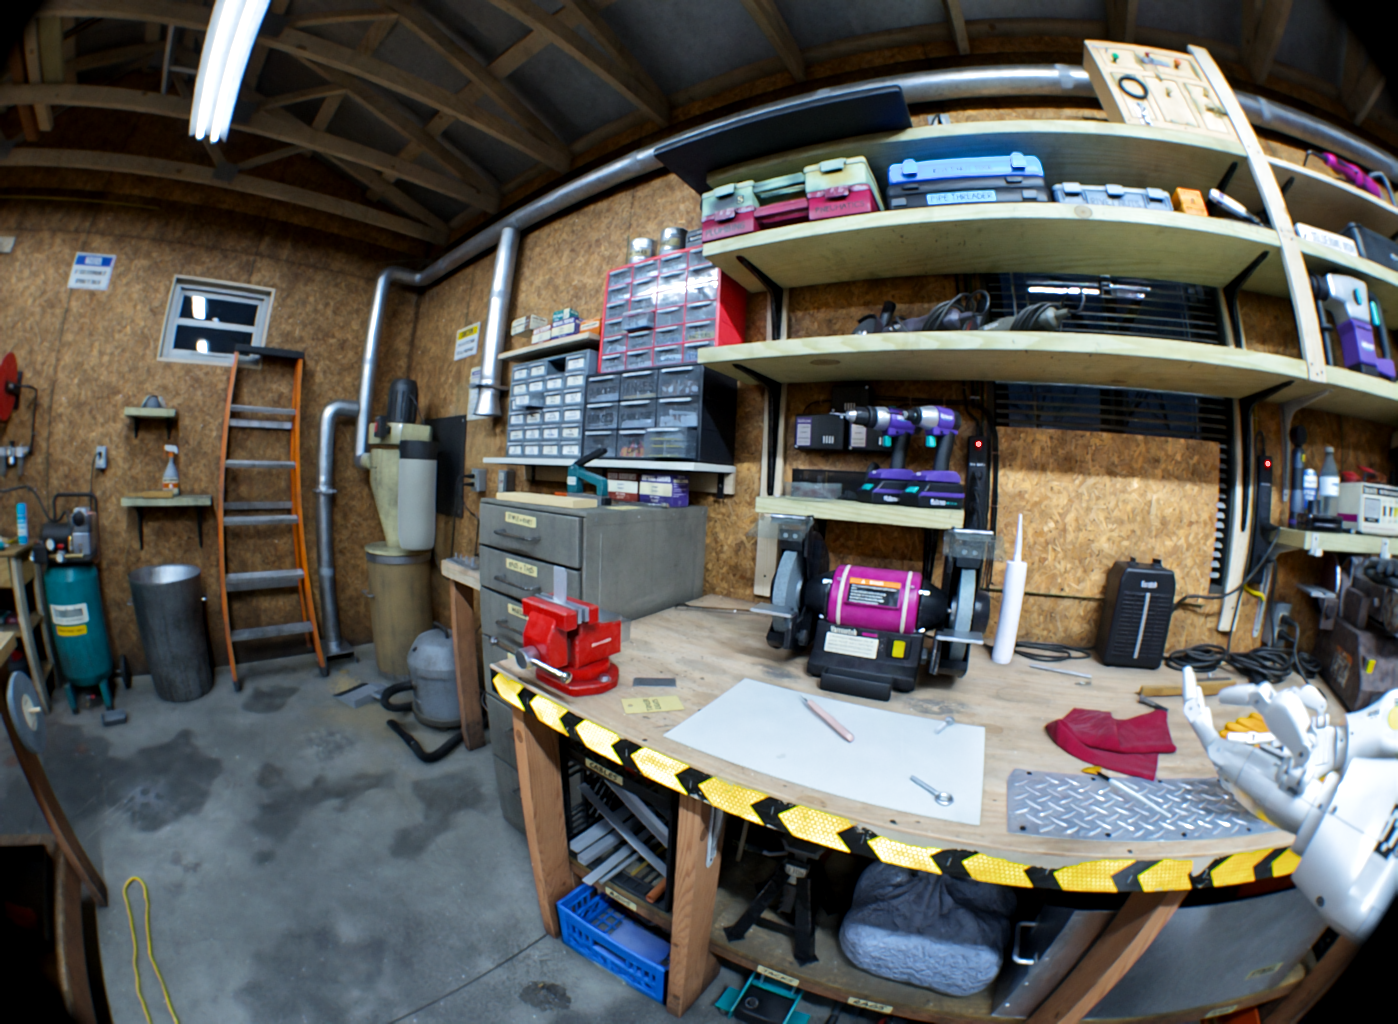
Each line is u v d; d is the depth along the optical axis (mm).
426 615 2329
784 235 995
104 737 678
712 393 1290
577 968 733
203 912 393
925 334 831
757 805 490
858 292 1194
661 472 1549
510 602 1156
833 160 894
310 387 2193
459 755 1636
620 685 771
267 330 1896
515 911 896
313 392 2214
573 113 1685
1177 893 189
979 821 374
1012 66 740
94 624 864
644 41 1277
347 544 2474
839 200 907
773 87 1299
